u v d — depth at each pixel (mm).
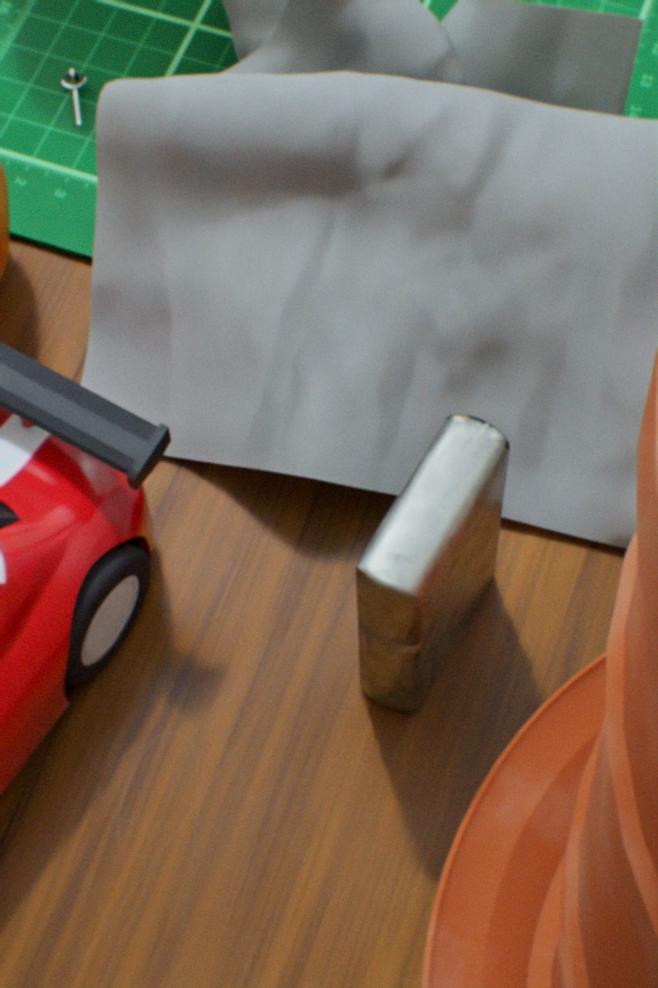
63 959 359
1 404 363
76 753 378
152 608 393
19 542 352
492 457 343
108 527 365
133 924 362
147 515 379
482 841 354
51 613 355
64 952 360
